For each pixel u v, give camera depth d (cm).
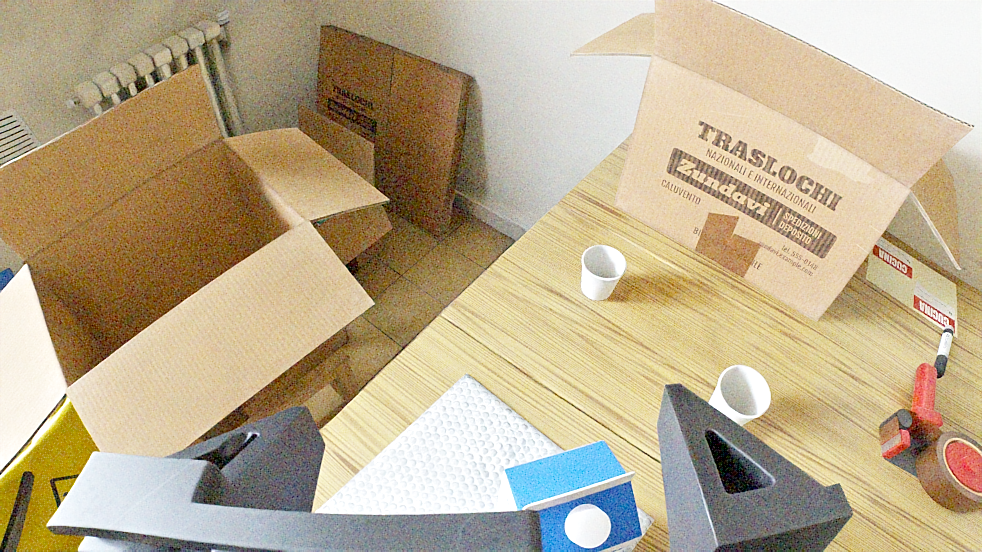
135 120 74.1
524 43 130.2
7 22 97.4
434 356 69.7
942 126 41.5
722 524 8.9
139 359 61.2
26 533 90.5
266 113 184.2
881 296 80.1
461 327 72.8
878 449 61.5
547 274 79.4
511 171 166.0
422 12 144.2
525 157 158.0
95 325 88.6
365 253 172.0
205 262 105.0
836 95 49.6
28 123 110.1
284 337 69.3
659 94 70.2
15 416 57.0
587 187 92.6
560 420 64.6
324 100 187.2
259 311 69.4
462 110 155.8
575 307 75.7
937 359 69.9
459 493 58.3
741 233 75.9
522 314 74.6
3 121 104.8
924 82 72.9
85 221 76.4
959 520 54.6
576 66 125.2
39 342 61.5
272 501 10.0
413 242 183.6
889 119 46.3
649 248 83.8
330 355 101.9
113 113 69.9
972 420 64.2
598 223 86.9
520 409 65.4
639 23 83.4
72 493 7.4
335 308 73.0
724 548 8.7
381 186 189.7
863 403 66.3
